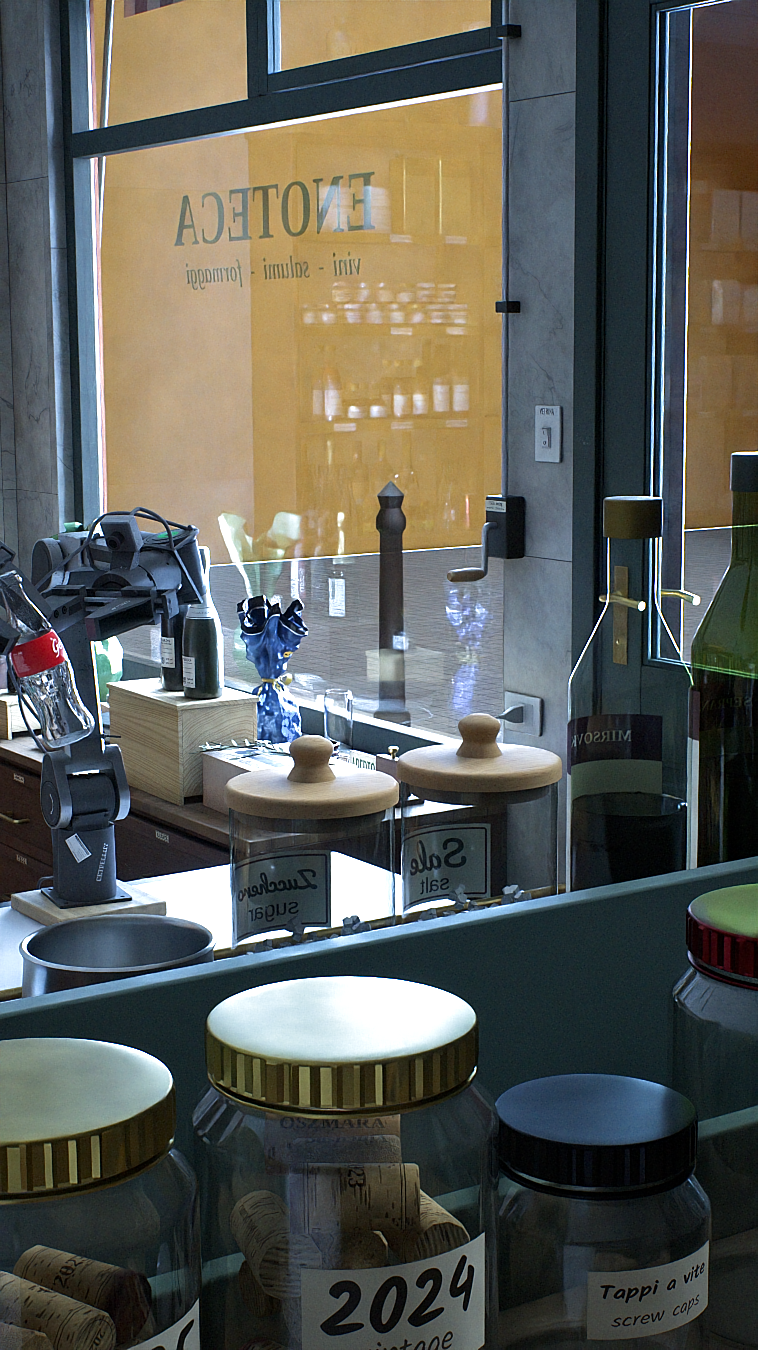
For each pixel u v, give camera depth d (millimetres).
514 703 4431
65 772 2474
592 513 4149
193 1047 878
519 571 4392
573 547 4208
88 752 2495
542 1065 987
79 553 2398
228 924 2475
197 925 976
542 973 980
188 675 4502
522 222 4274
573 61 4094
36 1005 837
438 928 944
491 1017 966
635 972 1013
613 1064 1013
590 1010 1000
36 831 5033
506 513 4330
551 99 4161
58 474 6234
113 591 2137
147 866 4553
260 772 1019
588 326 4106
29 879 5095
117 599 2103
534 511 4330
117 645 5694
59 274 6155
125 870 4646
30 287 6267
